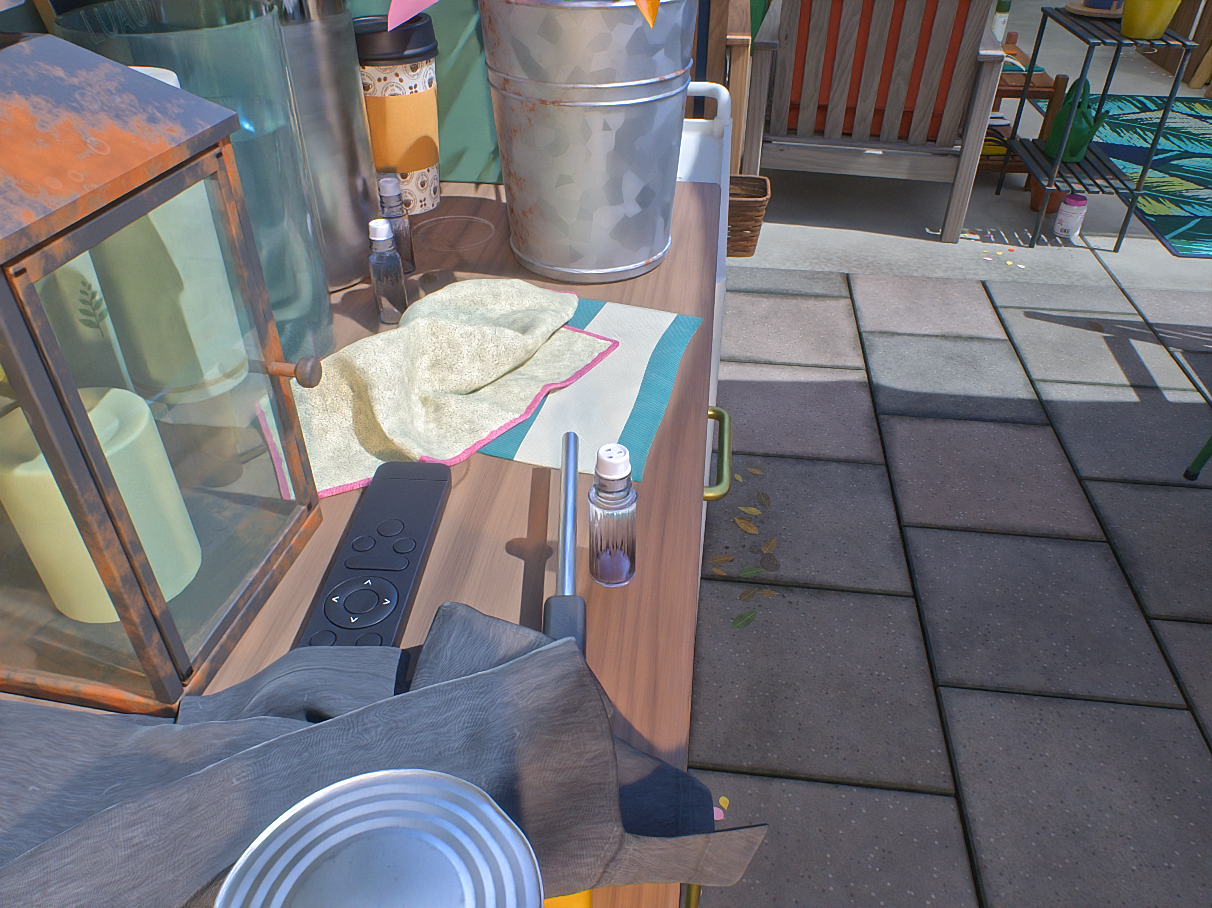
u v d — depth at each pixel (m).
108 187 0.283
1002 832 1.244
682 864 0.295
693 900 0.663
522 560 0.441
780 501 1.827
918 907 1.160
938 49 2.596
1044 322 2.458
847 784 1.316
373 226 0.596
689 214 0.807
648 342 0.615
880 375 2.227
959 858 1.214
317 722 0.340
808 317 2.475
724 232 1.099
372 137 0.755
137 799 0.297
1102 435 2.022
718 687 1.445
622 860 0.281
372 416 0.510
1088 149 3.069
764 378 2.215
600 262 0.676
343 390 0.518
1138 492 1.856
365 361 0.506
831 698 1.428
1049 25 5.686
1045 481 1.885
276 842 0.215
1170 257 2.809
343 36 0.602
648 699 0.373
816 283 2.648
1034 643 1.523
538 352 0.599
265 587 0.413
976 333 2.407
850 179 3.372
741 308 2.517
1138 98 4.286
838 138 2.861
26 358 0.263
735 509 1.806
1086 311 2.517
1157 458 1.952
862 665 1.483
